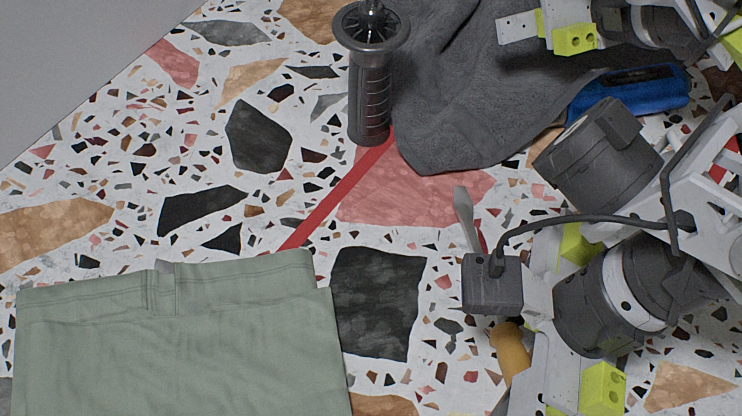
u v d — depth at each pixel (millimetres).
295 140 896
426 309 785
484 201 855
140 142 891
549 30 808
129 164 874
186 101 924
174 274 789
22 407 720
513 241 829
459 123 864
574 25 808
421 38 946
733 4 721
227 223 835
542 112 872
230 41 977
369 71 824
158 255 813
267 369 739
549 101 874
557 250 719
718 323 782
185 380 734
